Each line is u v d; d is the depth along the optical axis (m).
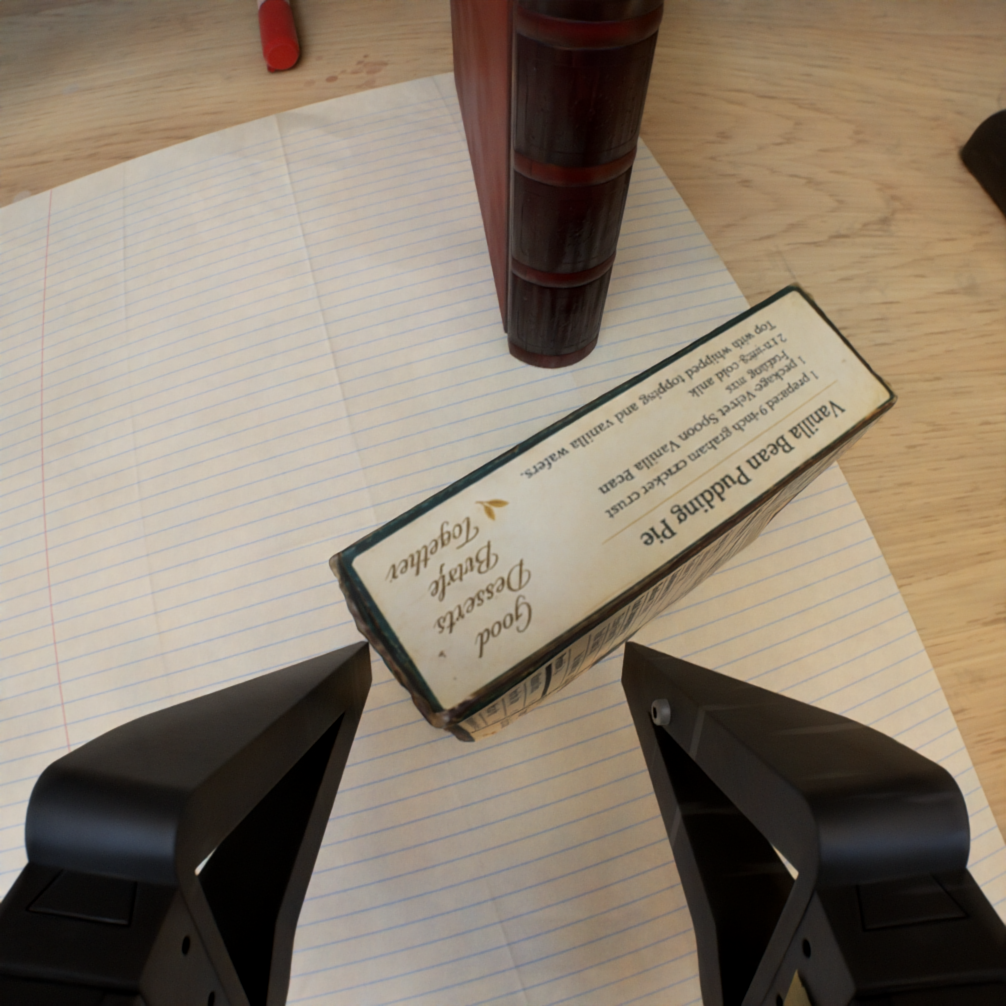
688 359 0.128
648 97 0.290
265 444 0.223
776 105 0.291
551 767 0.186
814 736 0.084
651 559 0.116
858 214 0.264
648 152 0.274
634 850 0.177
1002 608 0.200
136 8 0.334
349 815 0.181
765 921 0.091
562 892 0.173
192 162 0.276
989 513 0.213
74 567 0.207
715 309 0.242
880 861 0.064
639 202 0.262
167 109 0.294
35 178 0.279
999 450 0.222
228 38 0.316
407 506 0.214
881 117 0.291
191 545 0.210
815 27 0.321
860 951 0.057
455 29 0.247
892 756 0.075
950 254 0.257
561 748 0.187
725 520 0.118
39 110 0.300
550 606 0.113
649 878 0.174
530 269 0.188
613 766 0.185
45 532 0.211
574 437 0.123
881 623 0.199
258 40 0.314
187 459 0.221
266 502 0.215
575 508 0.119
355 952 0.166
